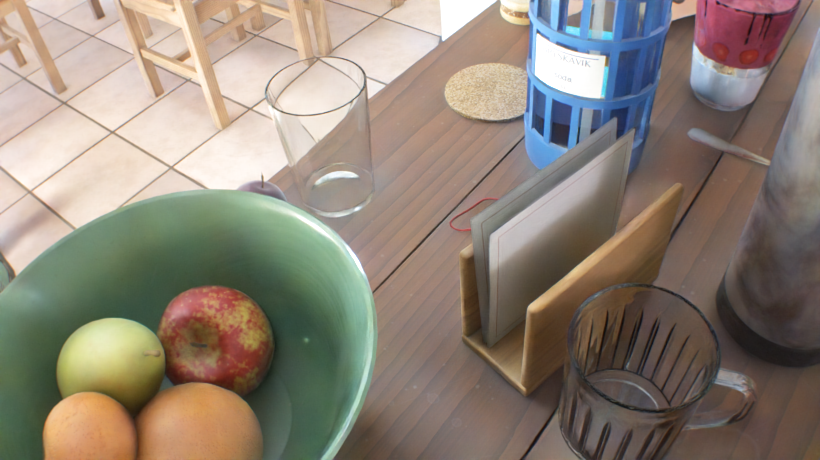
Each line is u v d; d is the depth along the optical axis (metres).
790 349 0.407
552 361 0.419
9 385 0.368
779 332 0.402
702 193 0.535
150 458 0.332
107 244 0.422
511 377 0.426
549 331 0.385
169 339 0.382
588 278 0.381
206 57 1.940
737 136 0.580
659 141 0.581
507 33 0.712
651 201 0.533
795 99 0.335
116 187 1.976
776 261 0.374
